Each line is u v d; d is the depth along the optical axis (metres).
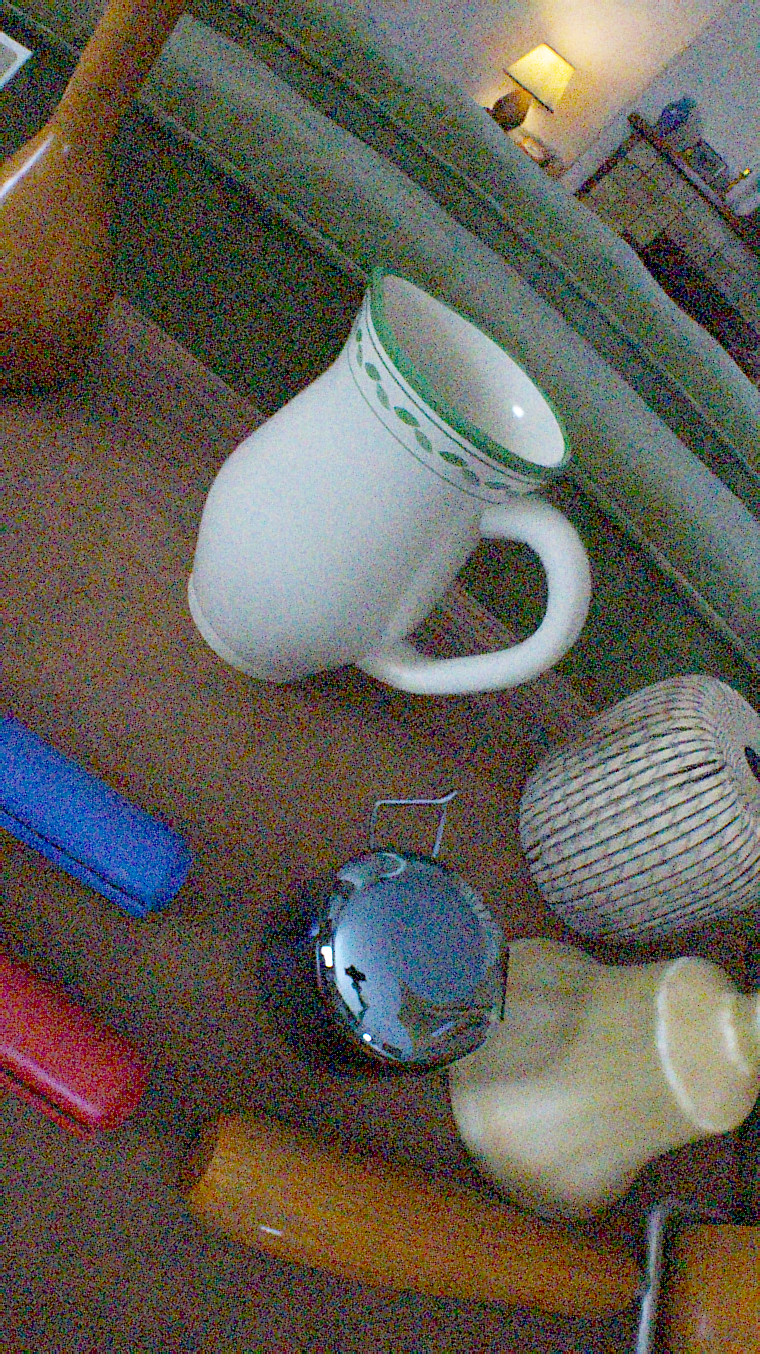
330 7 0.330
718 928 0.279
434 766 0.223
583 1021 0.163
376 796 0.203
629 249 0.393
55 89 0.271
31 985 0.108
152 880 0.133
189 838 0.160
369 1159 0.122
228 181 0.288
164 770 0.165
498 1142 0.156
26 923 0.127
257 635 0.175
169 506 0.209
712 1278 0.143
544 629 0.160
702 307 2.680
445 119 0.349
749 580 0.364
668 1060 0.143
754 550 0.385
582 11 2.390
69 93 0.139
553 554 0.152
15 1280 0.091
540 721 0.272
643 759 0.194
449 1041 0.126
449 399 0.180
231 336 0.331
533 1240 0.127
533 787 0.228
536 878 0.220
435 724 0.234
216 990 0.145
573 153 2.787
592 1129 0.151
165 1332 0.099
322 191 0.293
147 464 0.211
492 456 0.136
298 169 0.290
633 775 0.196
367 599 0.163
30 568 0.168
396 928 0.130
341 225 0.298
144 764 0.163
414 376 0.130
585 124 2.693
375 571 0.158
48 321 0.172
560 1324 0.144
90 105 0.140
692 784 0.186
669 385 0.399
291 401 0.163
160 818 0.158
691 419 0.409
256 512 0.158
